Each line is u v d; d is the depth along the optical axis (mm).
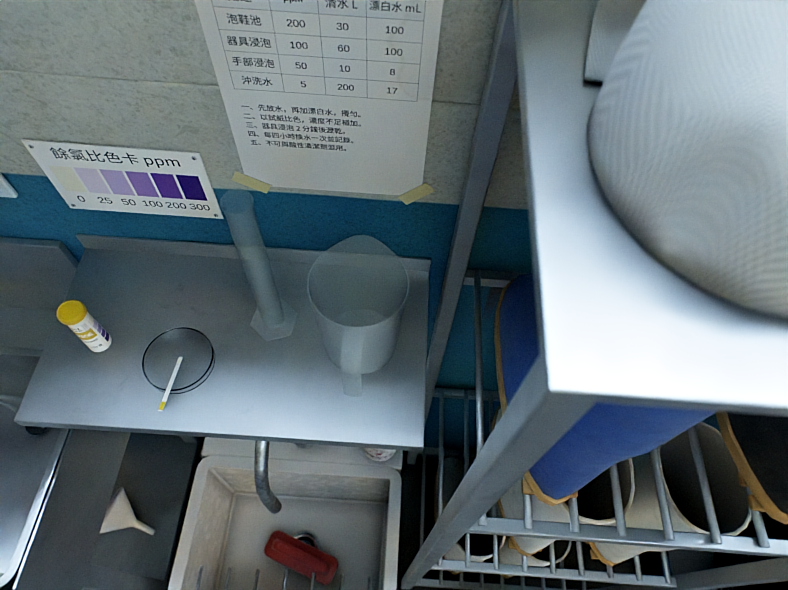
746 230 238
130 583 1156
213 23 500
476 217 670
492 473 382
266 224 756
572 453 496
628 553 929
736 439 651
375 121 585
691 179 246
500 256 787
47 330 962
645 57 257
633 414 382
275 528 1585
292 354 748
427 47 508
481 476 407
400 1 473
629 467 739
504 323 695
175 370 722
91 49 537
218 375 729
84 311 675
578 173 306
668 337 257
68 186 706
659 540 628
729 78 224
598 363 249
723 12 229
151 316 769
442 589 1549
